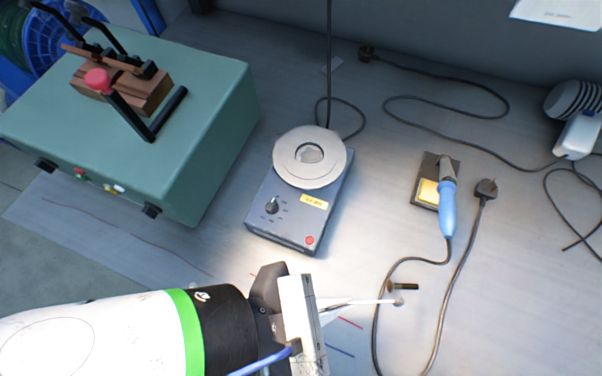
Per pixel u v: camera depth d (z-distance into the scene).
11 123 0.515
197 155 0.494
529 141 0.646
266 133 0.687
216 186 0.597
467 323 0.504
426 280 0.536
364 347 0.496
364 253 0.562
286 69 0.768
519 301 0.515
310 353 0.253
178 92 0.498
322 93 0.729
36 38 0.831
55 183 0.657
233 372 0.219
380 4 0.693
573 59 0.637
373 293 0.531
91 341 0.189
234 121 0.573
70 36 0.902
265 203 0.549
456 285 0.530
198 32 0.845
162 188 0.449
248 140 0.681
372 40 0.782
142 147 0.482
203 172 0.531
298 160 0.540
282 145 0.551
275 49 0.801
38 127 0.509
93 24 0.396
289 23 0.840
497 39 0.659
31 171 1.680
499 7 0.606
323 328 0.511
